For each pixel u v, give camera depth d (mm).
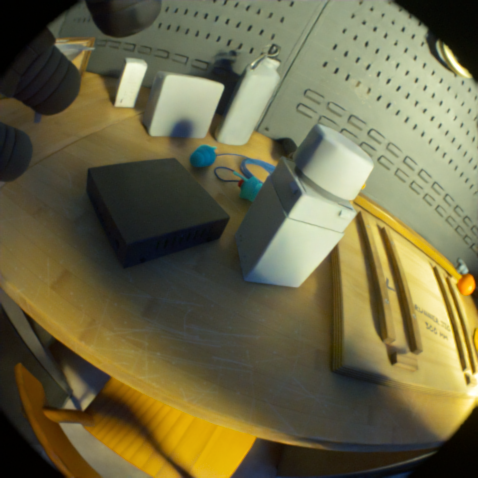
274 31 398
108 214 191
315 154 173
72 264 174
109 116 363
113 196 201
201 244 247
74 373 819
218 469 449
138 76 367
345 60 398
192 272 220
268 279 239
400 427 170
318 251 221
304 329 223
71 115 326
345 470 491
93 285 172
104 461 605
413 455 330
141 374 144
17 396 320
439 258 424
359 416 172
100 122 339
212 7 383
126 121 368
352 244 329
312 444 159
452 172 448
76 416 299
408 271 357
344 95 447
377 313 250
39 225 181
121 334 157
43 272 157
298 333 217
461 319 337
